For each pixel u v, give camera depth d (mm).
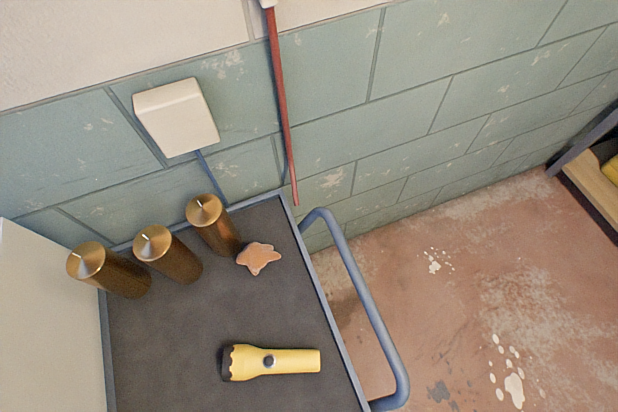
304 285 716
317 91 651
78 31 408
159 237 578
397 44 625
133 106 525
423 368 1290
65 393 527
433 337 1340
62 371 537
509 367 1283
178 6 427
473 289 1421
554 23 750
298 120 703
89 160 583
